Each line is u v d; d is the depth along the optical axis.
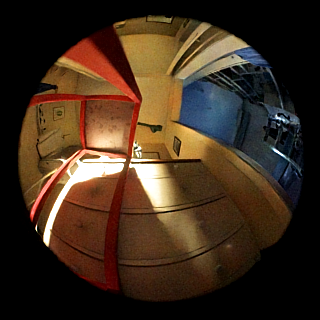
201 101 2.395
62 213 0.143
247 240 0.107
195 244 0.175
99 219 0.215
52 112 0.480
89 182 0.362
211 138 0.558
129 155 0.524
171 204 0.333
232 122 2.465
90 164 0.502
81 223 0.155
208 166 0.592
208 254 0.129
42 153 0.384
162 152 1.765
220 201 0.335
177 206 0.325
